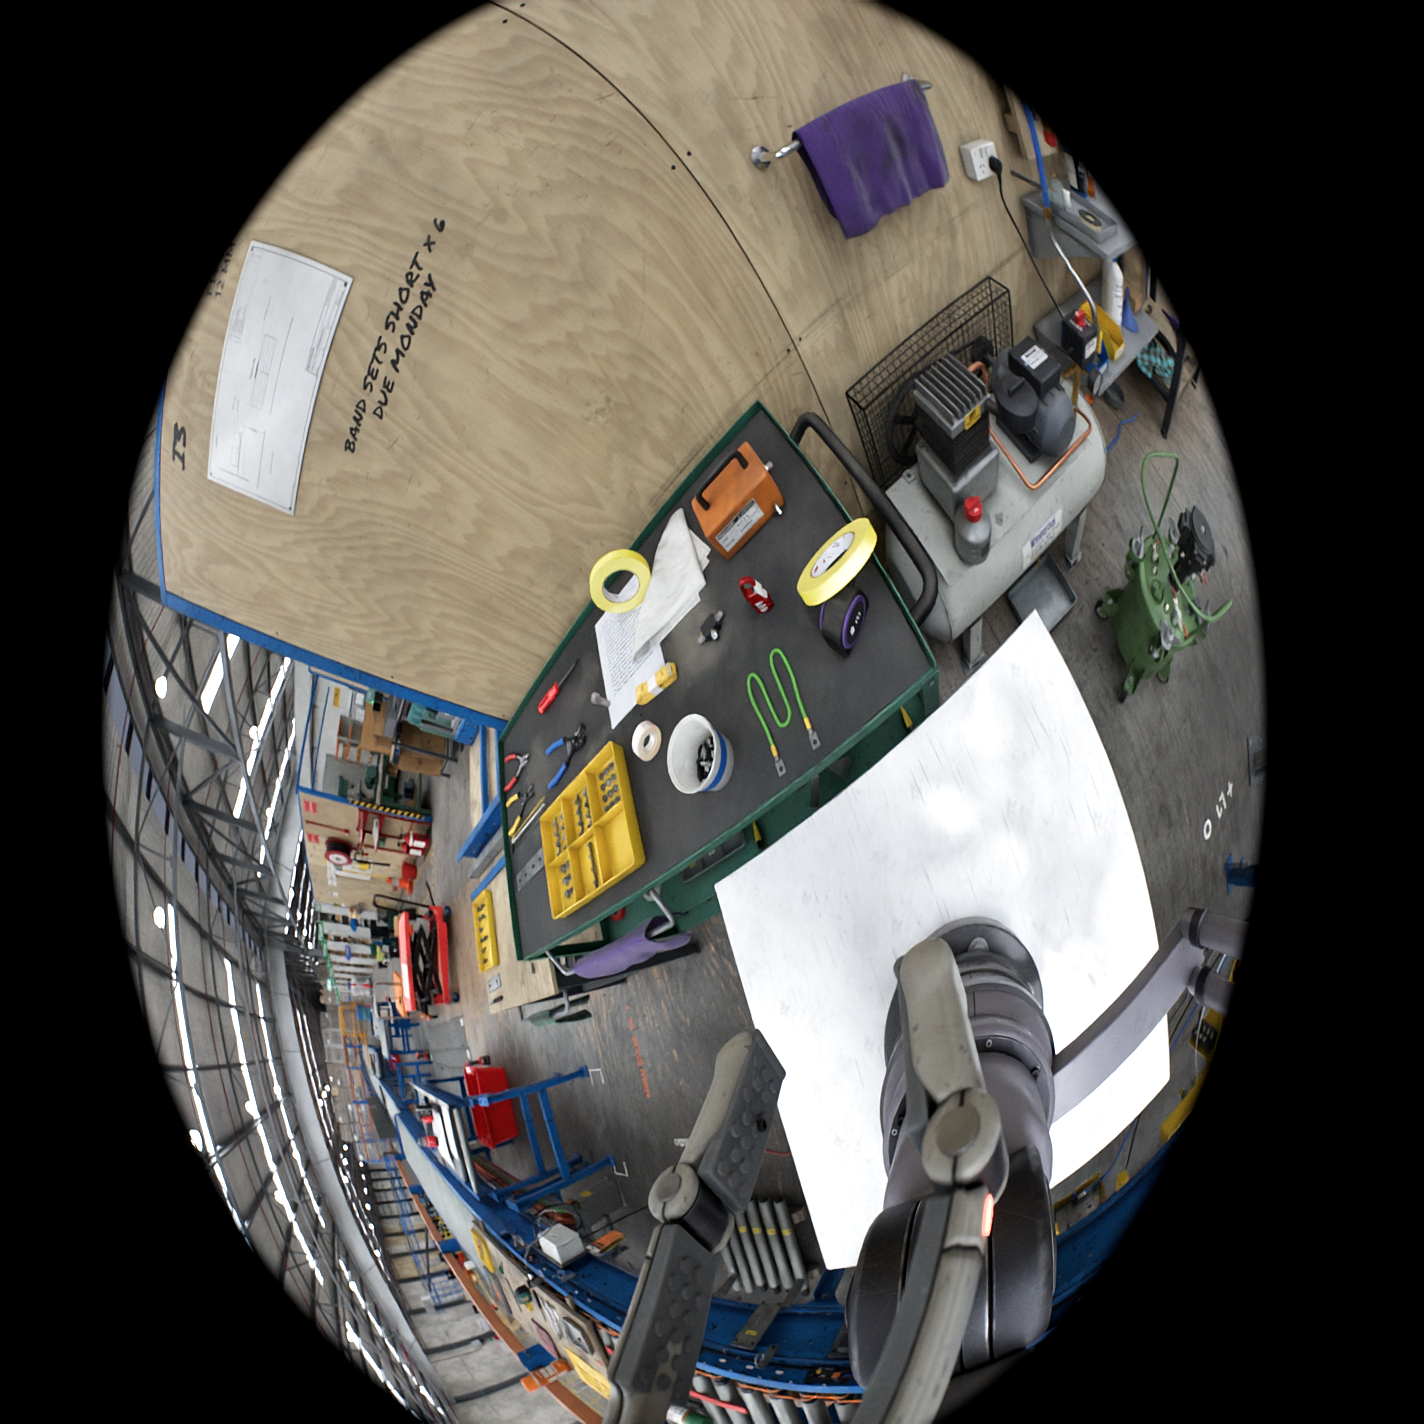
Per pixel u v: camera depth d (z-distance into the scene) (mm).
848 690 488
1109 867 217
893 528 485
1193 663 345
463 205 261
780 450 625
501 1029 2599
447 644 875
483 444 582
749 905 534
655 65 168
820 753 502
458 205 257
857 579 499
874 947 408
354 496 500
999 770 342
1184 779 371
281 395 264
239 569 382
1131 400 437
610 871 722
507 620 909
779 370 660
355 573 608
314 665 683
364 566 612
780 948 490
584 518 794
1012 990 185
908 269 481
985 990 199
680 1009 1553
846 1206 327
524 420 586
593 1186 1530
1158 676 484
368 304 285
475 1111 2323
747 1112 67
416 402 459
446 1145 1464
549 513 751
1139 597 425
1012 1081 120
